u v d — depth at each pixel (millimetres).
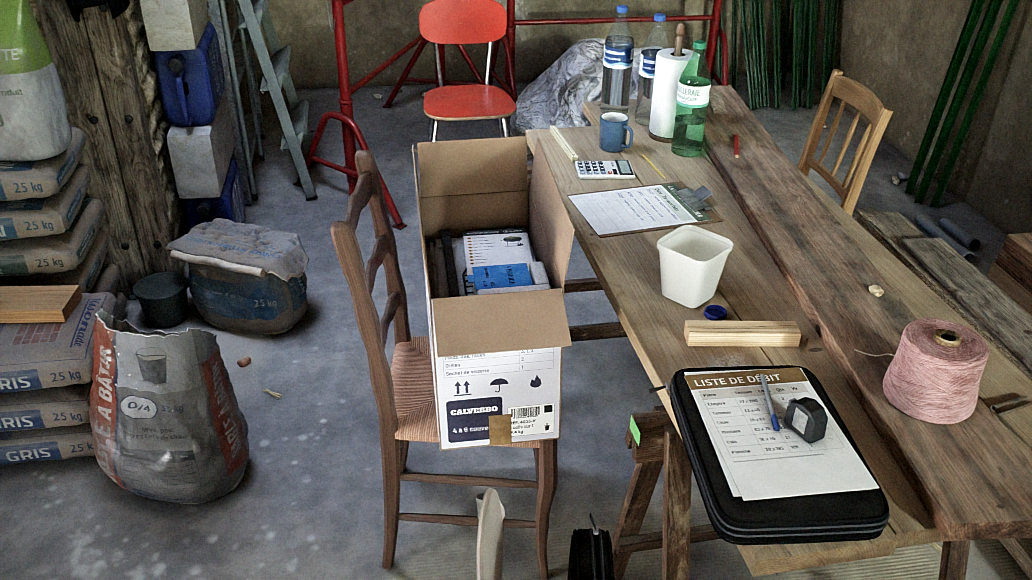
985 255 3581
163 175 3144
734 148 2424
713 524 1317
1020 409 1571
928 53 4166
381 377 1877
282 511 2351
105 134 2865
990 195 3813
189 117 3125
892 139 4510
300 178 3820
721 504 1295
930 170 3882
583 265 3459
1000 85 3700
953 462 1399
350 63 5028
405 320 2208
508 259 1985
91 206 2798
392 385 1908
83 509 2346
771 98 5076
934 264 2930
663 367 1656
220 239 2970
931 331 1485
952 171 4050
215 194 3236
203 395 2193
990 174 3803
